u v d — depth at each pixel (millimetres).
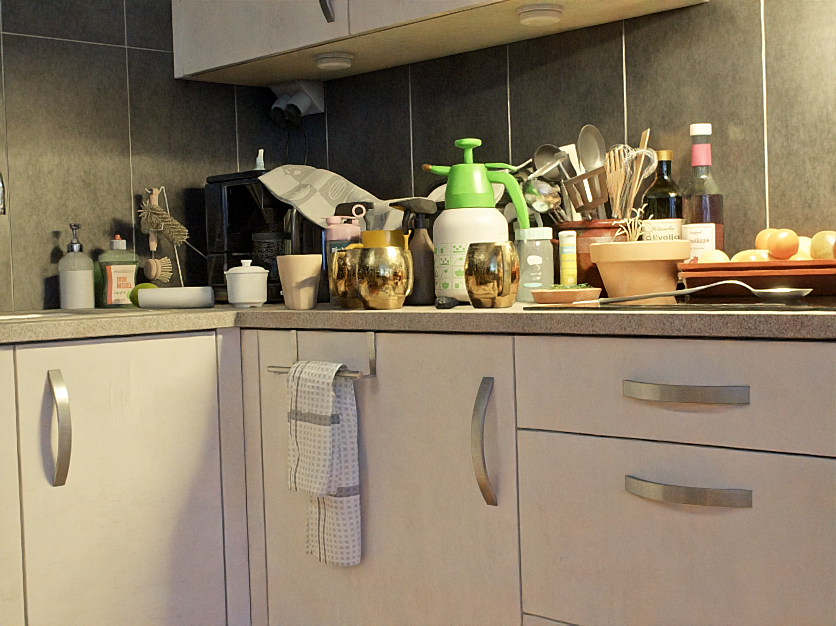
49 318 2146
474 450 1874
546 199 2236
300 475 2090
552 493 1809
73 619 2110
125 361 2179
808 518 1515
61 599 2095
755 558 1571
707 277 2047
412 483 2024
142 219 2760
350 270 2214
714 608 1618
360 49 2635
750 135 2215
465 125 2720
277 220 2831
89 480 2131
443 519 1976
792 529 1531
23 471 2047
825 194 2117
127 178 2855
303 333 2212
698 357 1618
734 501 1575
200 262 2995
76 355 2113
